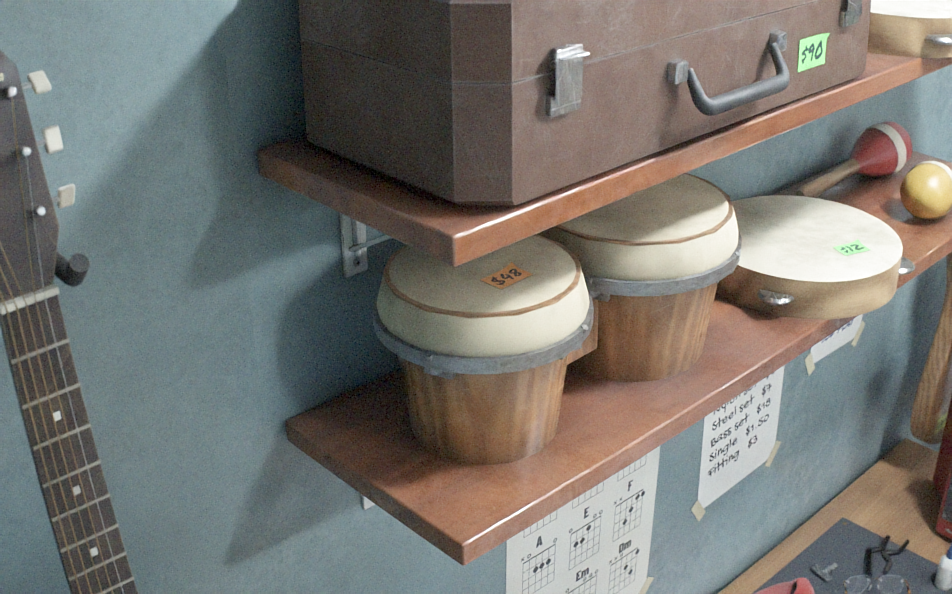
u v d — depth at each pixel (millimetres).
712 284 1170
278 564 1188
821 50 1103
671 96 959
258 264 1049
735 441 1791
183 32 918
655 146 965
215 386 1059
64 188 754
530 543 1491
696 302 1157
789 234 1384
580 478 1044
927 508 2102
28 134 718
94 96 881
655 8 908
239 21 952
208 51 941
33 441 751
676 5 925
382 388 1180
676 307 1143
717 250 1124
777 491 1969
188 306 1010
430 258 1066
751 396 1779
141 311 977
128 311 967
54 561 988
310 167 961
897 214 1562
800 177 1672
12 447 925
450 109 837
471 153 850
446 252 845
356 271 1130
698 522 1799
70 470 777
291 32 992
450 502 1010
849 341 1976
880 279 1298
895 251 1338
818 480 2082
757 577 1954
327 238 1096
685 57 955
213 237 1005
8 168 711
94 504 797
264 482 1139
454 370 984
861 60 1168
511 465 1059
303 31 946
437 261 1060
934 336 2059
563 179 897
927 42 1261
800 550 2014
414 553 1336
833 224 1410
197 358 1034
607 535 1617
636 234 1108
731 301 1338
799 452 1979
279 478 1151
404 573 1336
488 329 973
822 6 1082
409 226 869
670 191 1203
